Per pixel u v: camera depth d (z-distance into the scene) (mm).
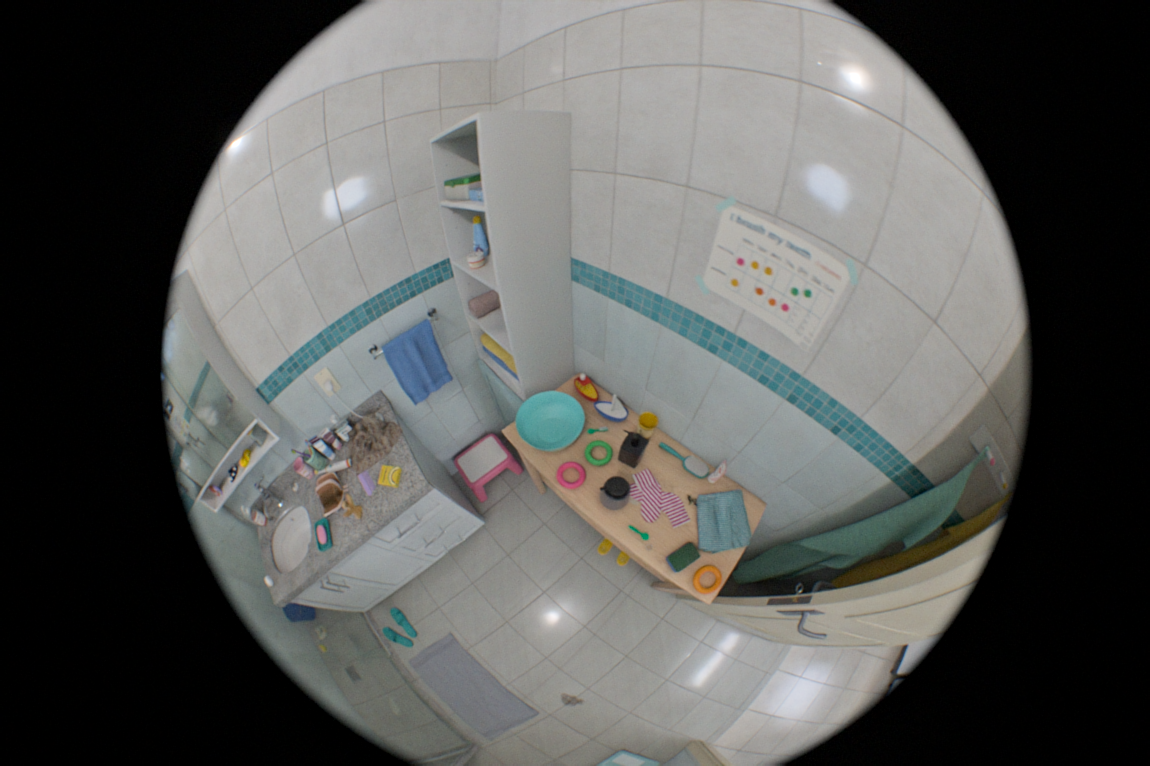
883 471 388
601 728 456
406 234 705
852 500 495
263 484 419
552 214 695
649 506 807
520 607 1026
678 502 815
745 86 238
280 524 423
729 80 247
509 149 473
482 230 840
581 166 608
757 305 515
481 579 1113
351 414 800
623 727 458
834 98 140
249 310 295
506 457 1483
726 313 587
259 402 384
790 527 750
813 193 297
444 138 539
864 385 386
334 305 598
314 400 638
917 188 122
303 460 591
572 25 275
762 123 276
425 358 962
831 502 563
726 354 647
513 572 1173
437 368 1045
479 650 785
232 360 260
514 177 535
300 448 610
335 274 554
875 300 301
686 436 940
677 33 209
